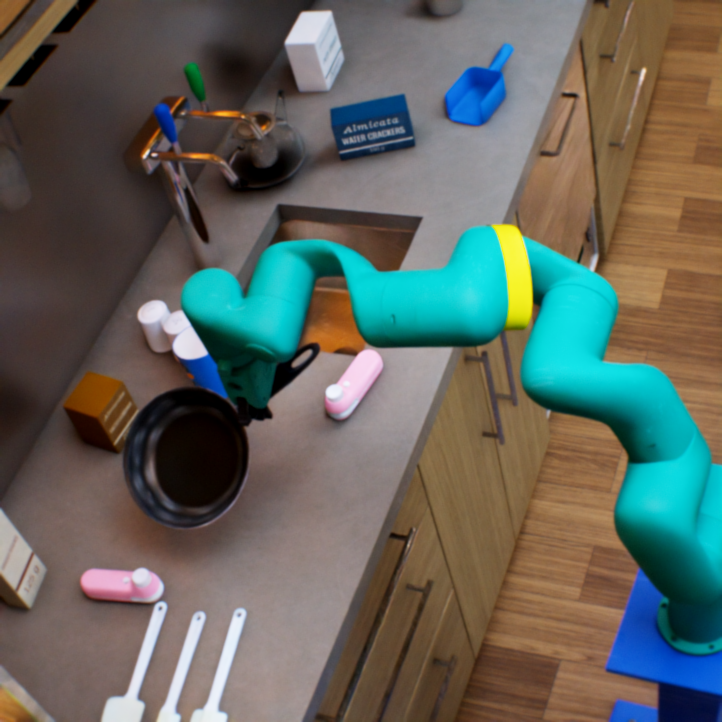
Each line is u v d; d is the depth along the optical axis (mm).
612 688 2459
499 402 2336
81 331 2112
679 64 3813
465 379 2111
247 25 2507
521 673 2535
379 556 1767
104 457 1967
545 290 1317
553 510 2797
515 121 2315
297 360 2017
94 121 2058
